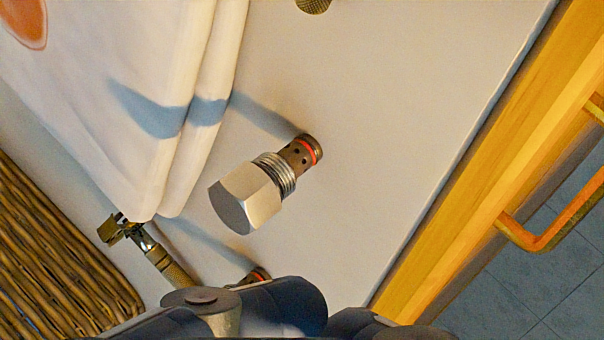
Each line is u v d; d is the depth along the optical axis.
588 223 1.537
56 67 0.388
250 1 0.302
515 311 1.852
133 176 0.390
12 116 0.581
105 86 0.360
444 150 0.272
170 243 0.496
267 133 0.345
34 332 0.561
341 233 0.349
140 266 0.561
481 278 1.875
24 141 0.593
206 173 0.407
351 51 0.277
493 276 1.839
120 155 0.388
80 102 0.388
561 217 0.419
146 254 0.486
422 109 0.268
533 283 1.752
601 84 0.407
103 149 0.397
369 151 0.302
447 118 0.262
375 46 0.267
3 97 0.572
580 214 0.407
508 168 0.254
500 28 0.226
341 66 0.286
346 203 0.333
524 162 0.251
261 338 0.054
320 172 0.333
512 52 0.228
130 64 0.329
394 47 0.261
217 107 0.341
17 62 0.424
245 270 0.440
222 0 0.290
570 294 1.685
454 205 0.283
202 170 0.409
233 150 0.375
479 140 0.258
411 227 0.311
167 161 0.373
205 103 0.339
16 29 0.389
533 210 1.120
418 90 0.265
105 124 0.381
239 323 0.137
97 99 0.372
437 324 2.118
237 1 0.291
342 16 0.270
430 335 0.144
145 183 0.389
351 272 0.361
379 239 0.330
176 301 0.137
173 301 0.137
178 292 0.141
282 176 0.308
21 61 0.419
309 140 0.321
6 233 0.604
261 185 0.299
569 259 1.630
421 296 0.335
